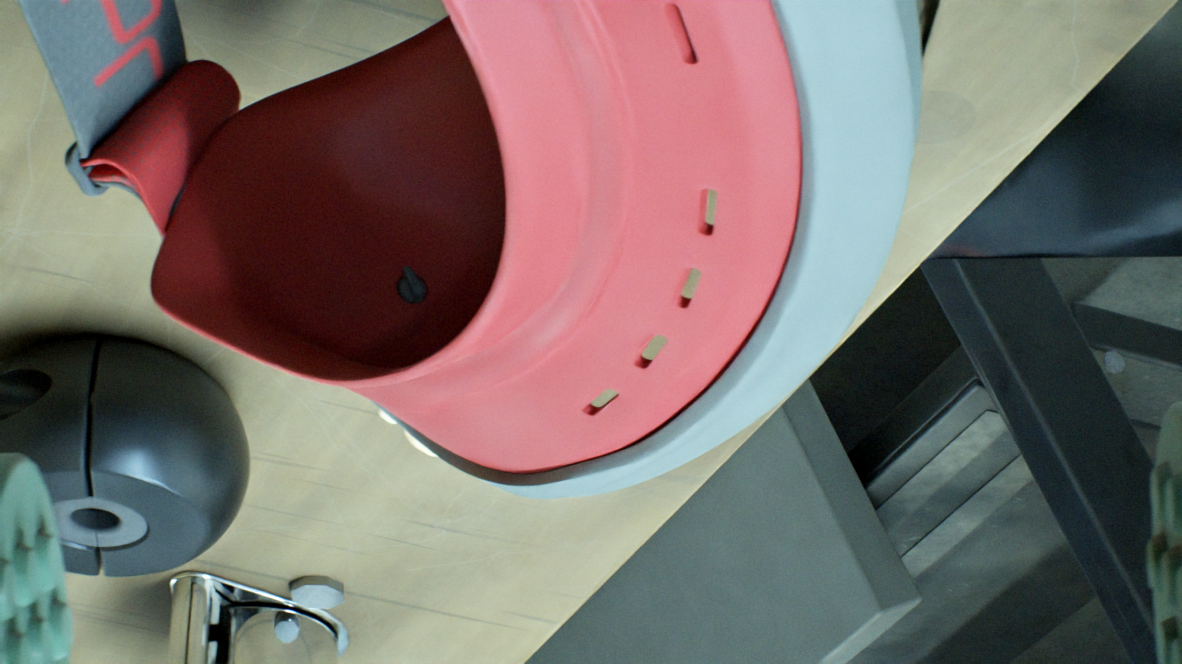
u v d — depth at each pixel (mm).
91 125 296
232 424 380
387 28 322
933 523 1795
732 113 212
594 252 233
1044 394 1630
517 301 241
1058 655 2531
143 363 373
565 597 441
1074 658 2536
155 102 301
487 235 305
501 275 235
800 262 228
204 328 287
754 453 1787
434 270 303
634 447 265
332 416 396
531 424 268
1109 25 319
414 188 304
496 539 425
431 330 300
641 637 1933
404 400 277
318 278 297
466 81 300
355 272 299
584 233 231
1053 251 1355
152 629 453
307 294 296
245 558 432
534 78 211
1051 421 1622
